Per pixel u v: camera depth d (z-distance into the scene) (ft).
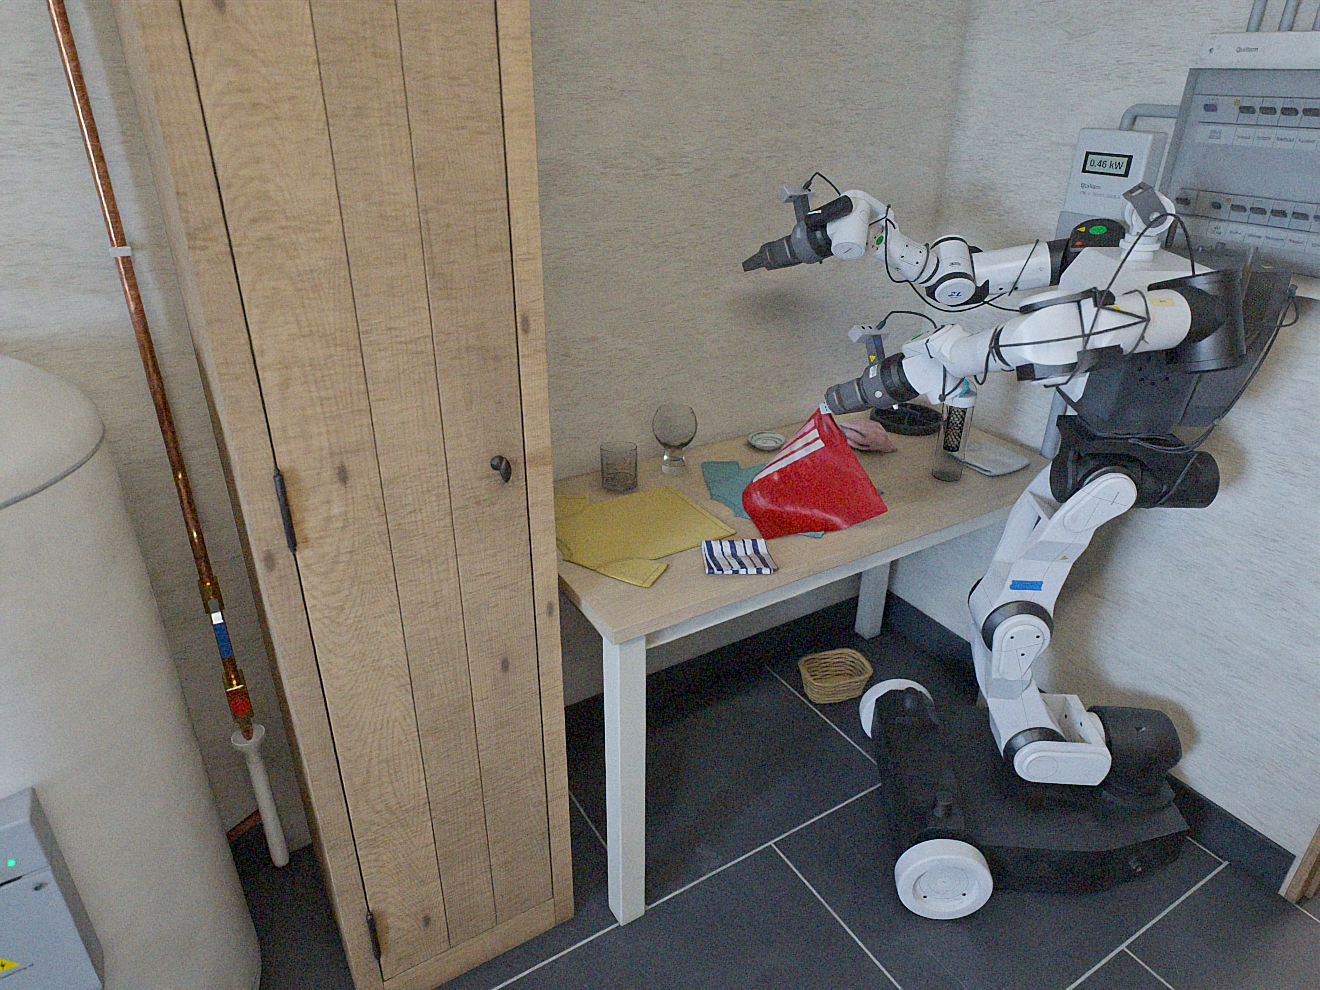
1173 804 6.375
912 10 6.597
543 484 4.530
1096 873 6.095
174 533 5.217
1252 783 6.324
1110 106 6.111
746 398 7.242
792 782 7.267
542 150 5.498
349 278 3.612
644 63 5.632
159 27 2.960
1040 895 6.297
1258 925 6.095
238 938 5.060
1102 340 3.949
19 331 4.423
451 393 4.055
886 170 7.082
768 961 5.808
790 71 6.237
